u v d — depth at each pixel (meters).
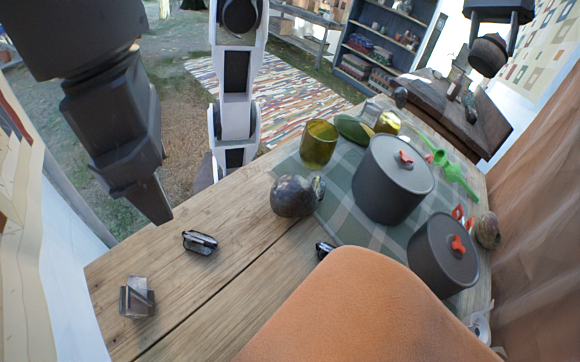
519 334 0.224
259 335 0.140
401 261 0.353
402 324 0.123
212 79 2.165
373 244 0.366
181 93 1.847
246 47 0.518
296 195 0.311
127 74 0.095
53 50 0.053
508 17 0.189
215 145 0.711
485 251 0.418
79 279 0.294
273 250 0.318
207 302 0.240
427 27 1.932
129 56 0.098
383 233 0.389
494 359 0.115
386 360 0.106
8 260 0.095
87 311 0.258
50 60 0.055
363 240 0.368
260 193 0.386
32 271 0.122
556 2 0.559
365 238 0.372
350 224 0.386
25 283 0.102
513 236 0.417
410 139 0.696
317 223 0.372
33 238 0.140
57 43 0.053
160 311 0.210
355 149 0.555
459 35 1.997
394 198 0.348
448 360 0.118
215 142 0.729
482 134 0.903
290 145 0.500
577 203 0.223
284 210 0.315
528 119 0.673
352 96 2.732
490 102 1.050
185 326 0.209
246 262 0.294
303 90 2.454
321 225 0.370
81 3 0.053
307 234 0.352
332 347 0.119
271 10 3.950
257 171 0.420
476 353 0.121
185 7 5.029
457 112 0.992
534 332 0.198
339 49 2.889
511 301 0.296
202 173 1.086
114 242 0.569
